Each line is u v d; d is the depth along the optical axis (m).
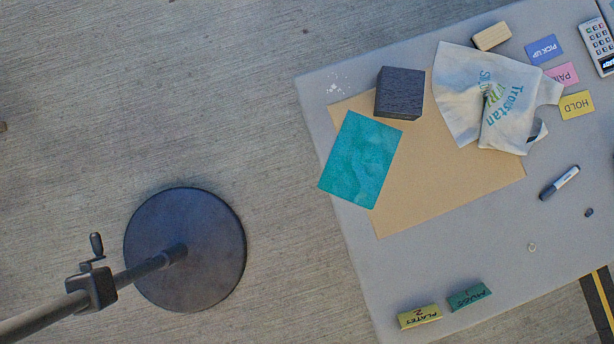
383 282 1.228
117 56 2.176
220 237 1.890
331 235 1.946
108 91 2.129
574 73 1.383
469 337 1.811
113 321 1.841
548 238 1.250
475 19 1.438
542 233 1.255
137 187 2.007
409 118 1.316
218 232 1.896
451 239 1.258
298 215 1.972
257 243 1.939
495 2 2.232
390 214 1.280
